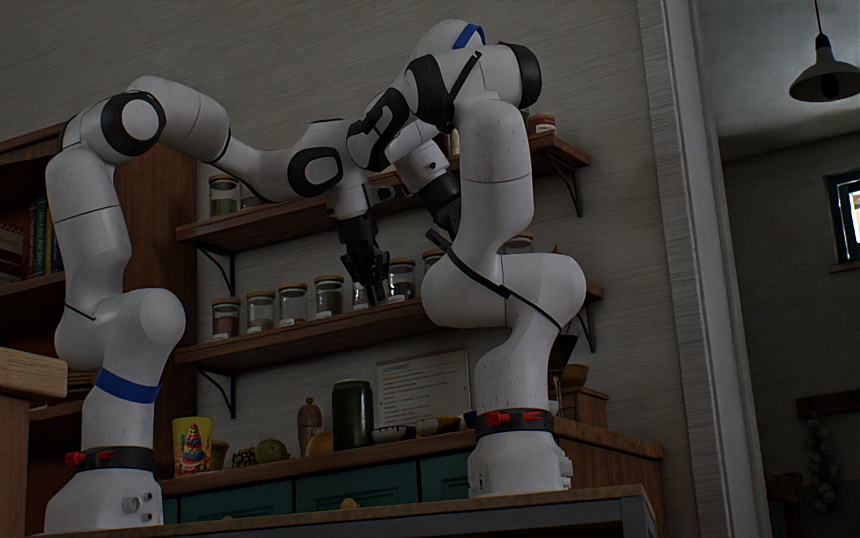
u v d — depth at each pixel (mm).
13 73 4228
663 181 3094
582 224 3175
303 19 3740
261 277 3568
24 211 4028
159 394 3450
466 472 2652
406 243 3387
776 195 6657
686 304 2989
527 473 2190
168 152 3691
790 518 3354
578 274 2394
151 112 2536
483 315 2379
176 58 3923
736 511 2854
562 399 2873
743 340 3083
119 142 2506
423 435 2759
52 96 4120
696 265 3011
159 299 2435
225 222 3457
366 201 2870
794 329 6438
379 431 2796
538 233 3223
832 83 4916
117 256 2488
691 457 2892
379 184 3268
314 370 3413
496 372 2326
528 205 2362
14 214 4044
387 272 2882
